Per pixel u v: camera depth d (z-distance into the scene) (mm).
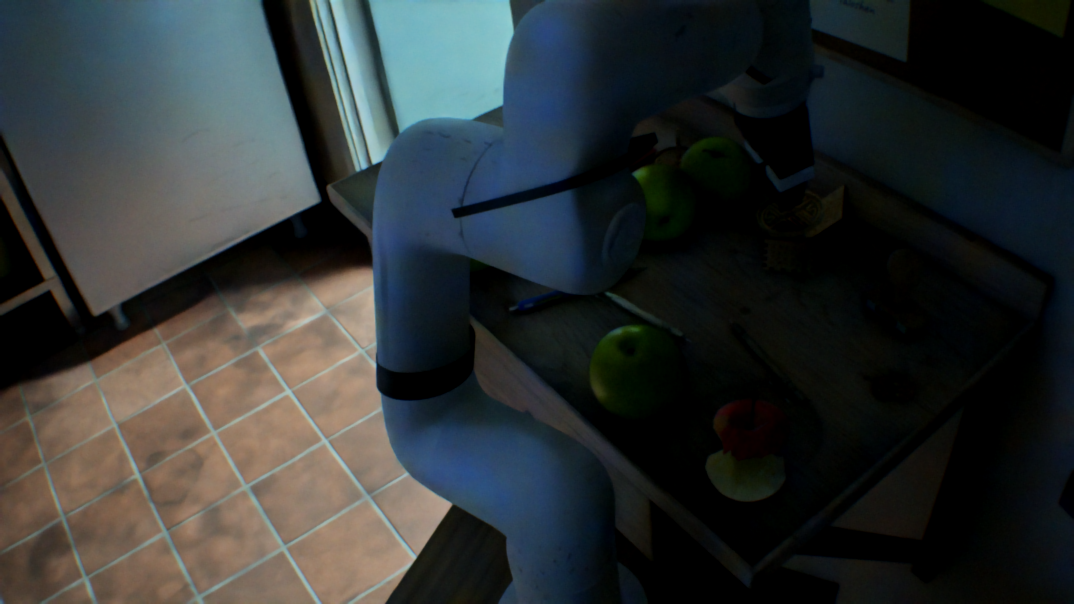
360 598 1717
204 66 2110
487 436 609
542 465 586
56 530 1911
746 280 870
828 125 918
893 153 860
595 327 846
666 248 921
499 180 495
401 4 2086
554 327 853
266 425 2098
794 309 831
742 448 636
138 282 2282
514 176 478
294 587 1751
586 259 483
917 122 815
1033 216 748
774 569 653
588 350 825
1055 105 662
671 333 820
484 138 520
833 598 783
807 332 807
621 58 444
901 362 764
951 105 752
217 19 2070
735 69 545
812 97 917
